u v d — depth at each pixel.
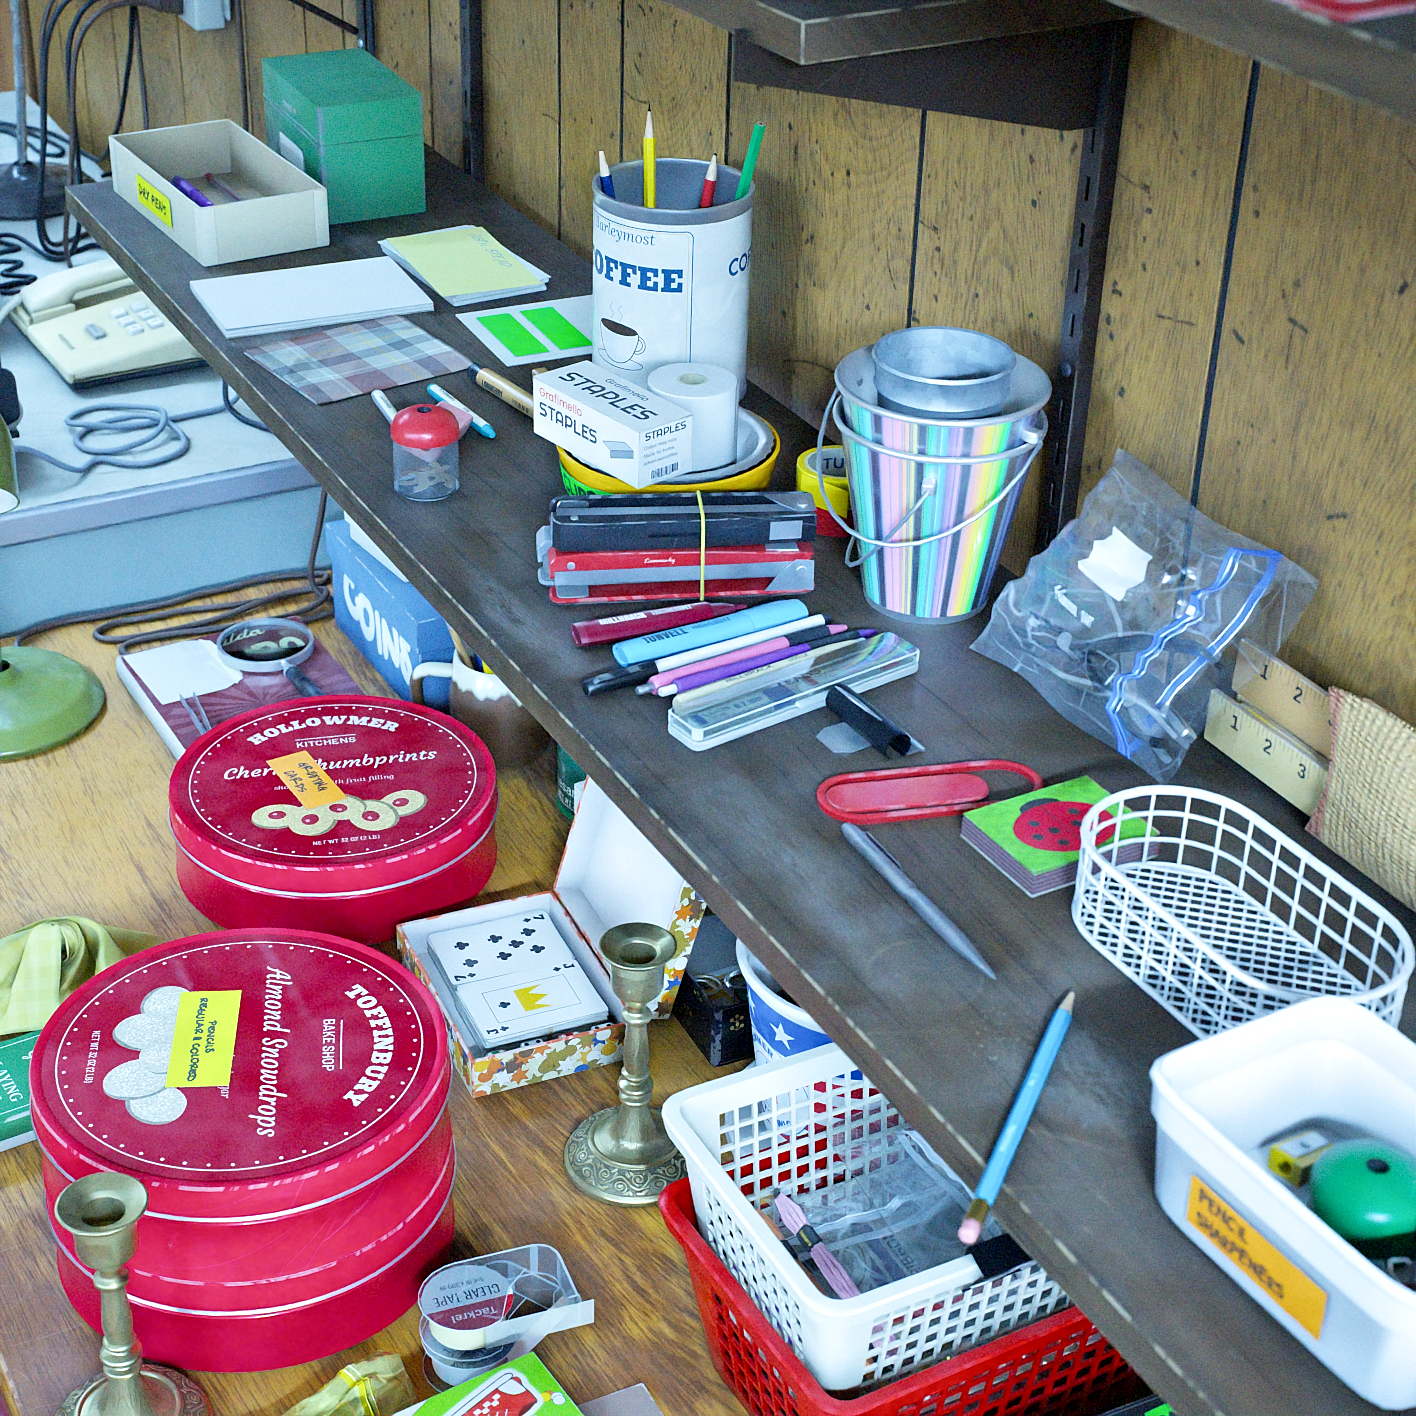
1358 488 1.164
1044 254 1.345
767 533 1.361
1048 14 1.157
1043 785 1.208
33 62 3.259
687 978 1.653
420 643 1.973
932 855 1.158
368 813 1.771
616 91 1.761
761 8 1.123
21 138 2.787
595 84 1.788
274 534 2.278
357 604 2.092
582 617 1.349
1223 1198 0.904
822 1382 1.254
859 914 1.114
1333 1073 0.974
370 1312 1.414
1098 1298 0.915
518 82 1.907
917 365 1.346
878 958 1.086
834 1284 1.319
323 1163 1.341
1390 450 1.139
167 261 1.800
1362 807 1.123
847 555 1.372
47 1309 1.434
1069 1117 0.996
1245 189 1.187
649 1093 1.535
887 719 1.238
